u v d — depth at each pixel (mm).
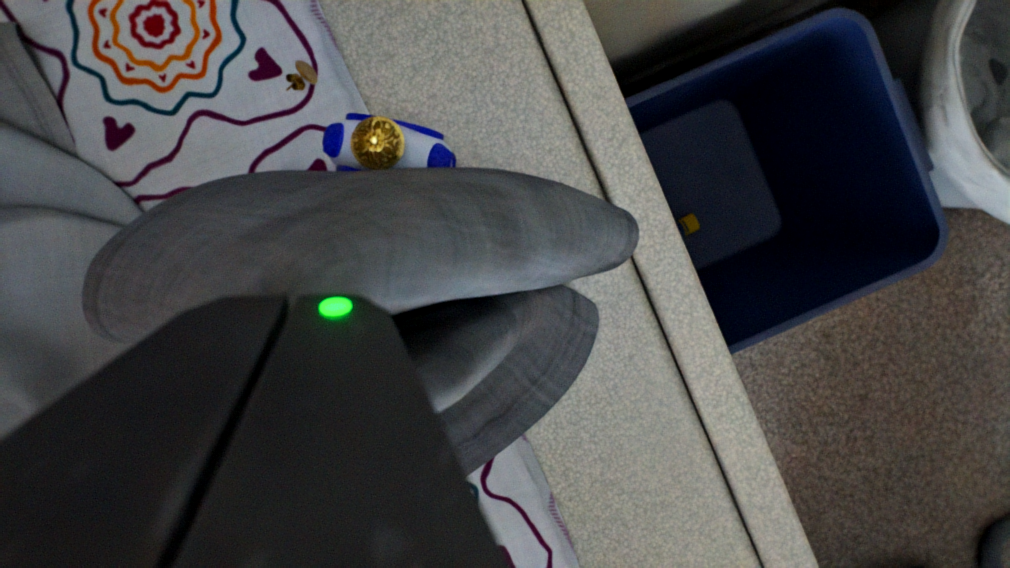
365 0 269
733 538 290
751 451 287
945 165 843
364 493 82
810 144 1019
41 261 256
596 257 235
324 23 268
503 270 186
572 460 286
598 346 282
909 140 820
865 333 1226
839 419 1237
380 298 142
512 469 284
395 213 156
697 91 952
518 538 287
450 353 188
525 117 274
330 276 130
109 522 78
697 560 290
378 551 75
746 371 1226
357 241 141
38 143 255
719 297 1023
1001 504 1258
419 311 230
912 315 1226
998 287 1225
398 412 95
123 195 267
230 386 99
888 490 1250
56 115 266
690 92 927
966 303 1226
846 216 1009
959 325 1229
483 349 201
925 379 1235
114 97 269
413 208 162
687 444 286
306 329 111
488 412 280
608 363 283
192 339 109
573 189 233
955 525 1259
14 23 256
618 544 289
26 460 86
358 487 83
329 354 106
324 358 105
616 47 760
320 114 271
